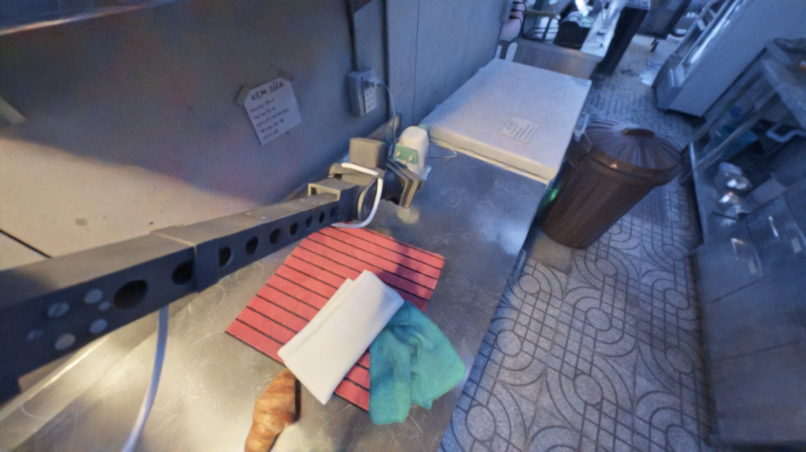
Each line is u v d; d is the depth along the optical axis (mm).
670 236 1886
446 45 1193
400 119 1046
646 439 1136
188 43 428
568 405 1209
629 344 1393
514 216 798
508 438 1126
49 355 106
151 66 402
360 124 907
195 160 513
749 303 1207
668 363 1338
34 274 109
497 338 1392
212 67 471
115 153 409
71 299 109
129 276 128
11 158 327
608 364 1327
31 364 101
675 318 1493
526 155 1002
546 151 1024
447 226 764
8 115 309
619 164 1278
